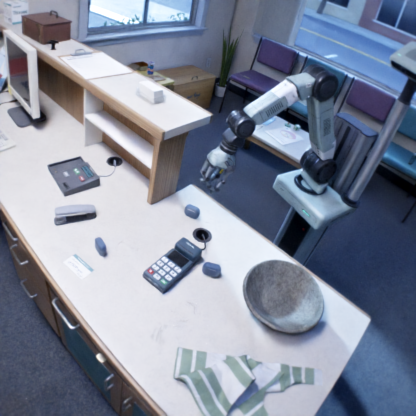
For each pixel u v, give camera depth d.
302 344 0.875
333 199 1.310
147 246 1.093
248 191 2.623
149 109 1.138
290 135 2.583
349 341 0.892
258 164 2.955
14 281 1.674
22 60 1.366
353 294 1.934
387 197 2.873
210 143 3.111
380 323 1.771
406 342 1.669
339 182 1.348
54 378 1.318
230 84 4.195
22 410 1.175
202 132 3.252
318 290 0.963
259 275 1.008
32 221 1.093
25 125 1.534
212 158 1.082
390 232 2.472
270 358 0.832
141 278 0.989
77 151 1.450
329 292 1.036
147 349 0.813
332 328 0.926
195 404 0.713
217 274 1.016
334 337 0.901
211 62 3.995
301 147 2.465
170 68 3.486
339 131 1.300
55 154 1.409
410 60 0.923
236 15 3.755
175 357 0.806
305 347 0.868
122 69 1.393
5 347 1.380
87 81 1.256
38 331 1.482
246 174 2.803
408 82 0.989
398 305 1.890
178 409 0.698
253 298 0.940
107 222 1.149
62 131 1.560
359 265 2.142
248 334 0.886
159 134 1.044
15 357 1.354
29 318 1.526
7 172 1.267
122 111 1.146
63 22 1.561
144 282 0.980
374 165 1.179
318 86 0.986
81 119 1.621
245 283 0.951
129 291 0.946
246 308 0.955
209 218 1.243
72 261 0.994
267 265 1.028
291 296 0.996
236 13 3.744
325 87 0.995
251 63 3.863
